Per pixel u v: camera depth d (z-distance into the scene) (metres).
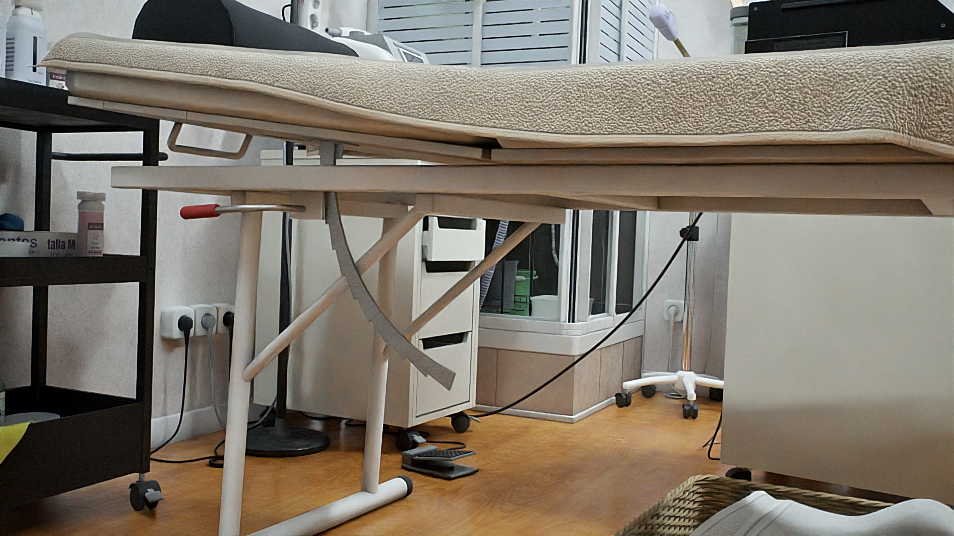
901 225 1.764
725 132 0.911
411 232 2.201
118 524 1.622
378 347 1.723
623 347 3.134
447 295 1.655
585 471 2.125
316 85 1.142
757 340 1.927
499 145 1.119
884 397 1.782
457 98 1.055
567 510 1.812
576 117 0.985
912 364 1.753
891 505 1.406
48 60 1.401
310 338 2.348
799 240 1.876
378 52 2.252
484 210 1.320
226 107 1.250
